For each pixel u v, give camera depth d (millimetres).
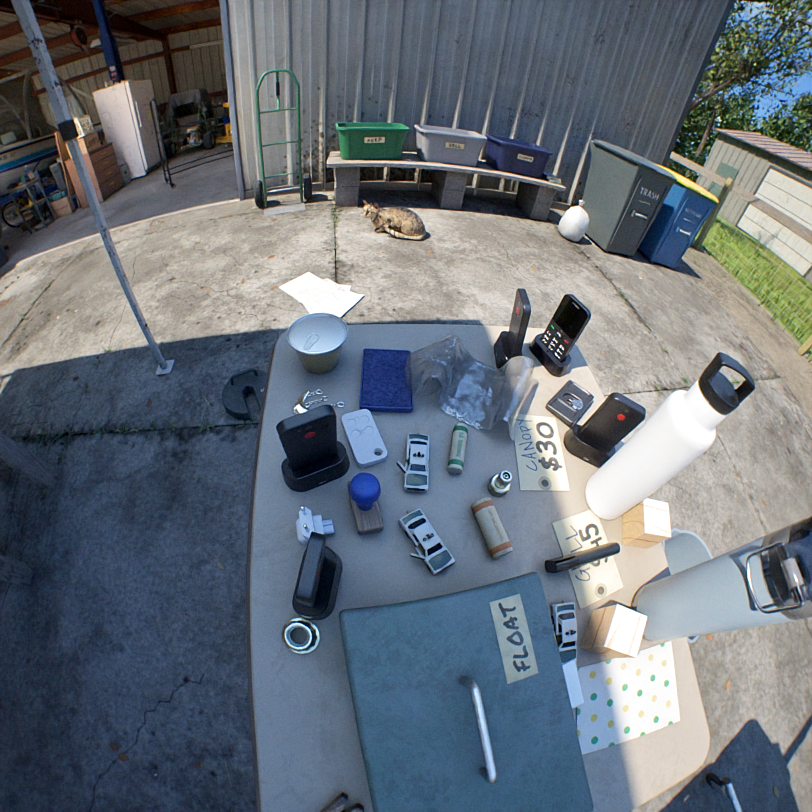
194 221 2488
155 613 790
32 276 2060
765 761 430
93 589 778
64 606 707
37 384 1282
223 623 821
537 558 358
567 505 401
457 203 2712
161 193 3196
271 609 305
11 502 872
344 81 2041
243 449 1209
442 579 342
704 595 201
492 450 447
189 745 548
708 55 1525
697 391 238
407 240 2264
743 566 171
